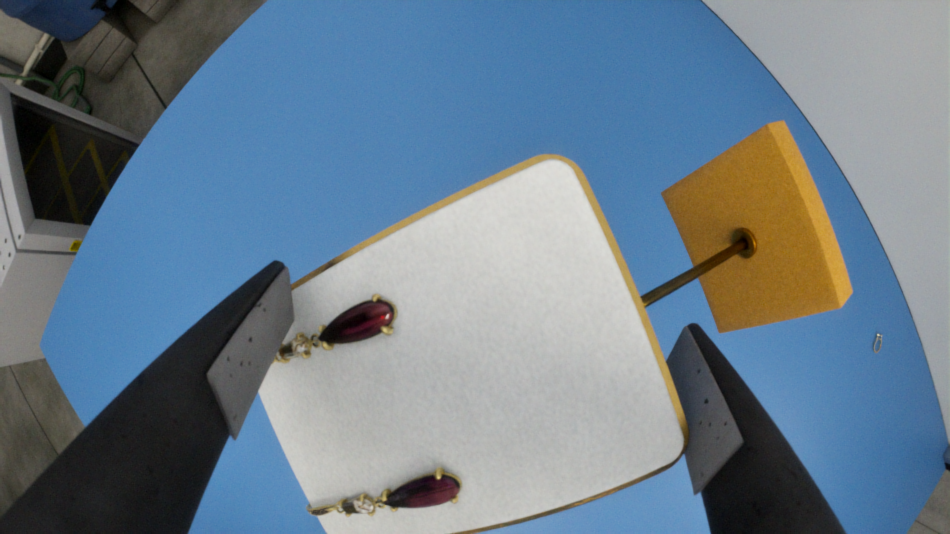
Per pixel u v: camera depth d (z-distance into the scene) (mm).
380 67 366
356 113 365
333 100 365
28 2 591
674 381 101
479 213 94
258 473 360
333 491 107
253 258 361
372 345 100
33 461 1184
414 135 367
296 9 363
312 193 364
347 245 365
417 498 94
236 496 359
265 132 362
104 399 351
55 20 743
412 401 97
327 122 364
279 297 93
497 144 370
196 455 58
